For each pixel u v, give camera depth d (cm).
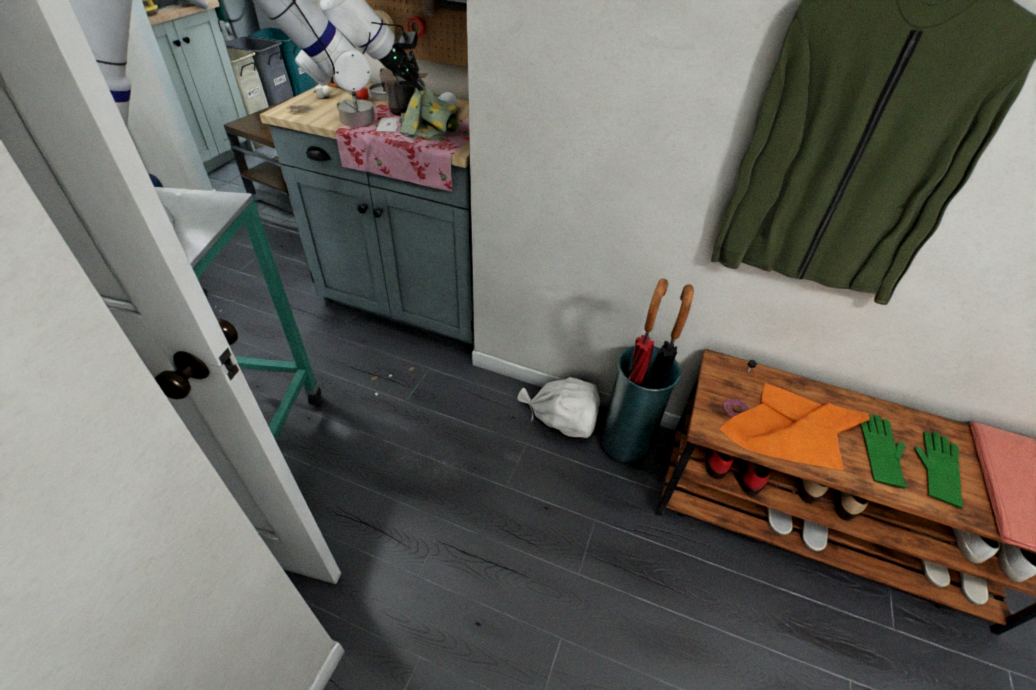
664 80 124.0
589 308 178.3
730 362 163.7
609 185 146.7
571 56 128.2
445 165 162.3
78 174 64.6
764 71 115.1
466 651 143.6
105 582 63.6
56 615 58.3
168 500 69.7
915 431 147.0
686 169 135.8
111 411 58.2
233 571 87.3
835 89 107.6
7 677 54.5
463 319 210.2
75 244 76.2
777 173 122.2
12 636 53.9
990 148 108.3
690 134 129.8
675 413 195.7
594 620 150.8
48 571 56.0
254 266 262.2
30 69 55.5
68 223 73.4
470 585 156.4
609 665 142.5
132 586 67.8
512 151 150.9
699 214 142.4
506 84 138.8
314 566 146.8
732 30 112.4
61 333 50.7
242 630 94.6
